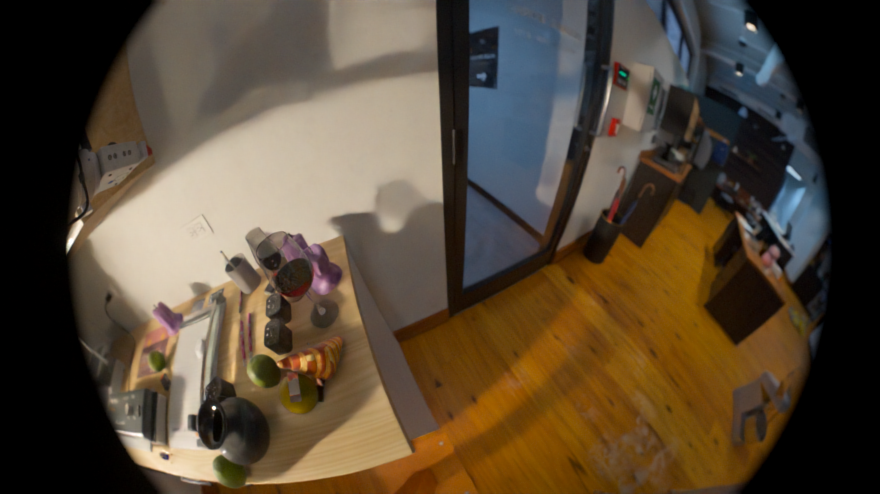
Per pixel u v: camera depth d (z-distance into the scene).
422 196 0.712
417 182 0.670
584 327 1.255
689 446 0.385
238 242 0.453
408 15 0.332
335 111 0.420
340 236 0.637
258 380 0.247
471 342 1.250
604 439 0.684
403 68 0.427
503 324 1.333
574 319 1.311
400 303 1.023
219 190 0.348
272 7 0.170
